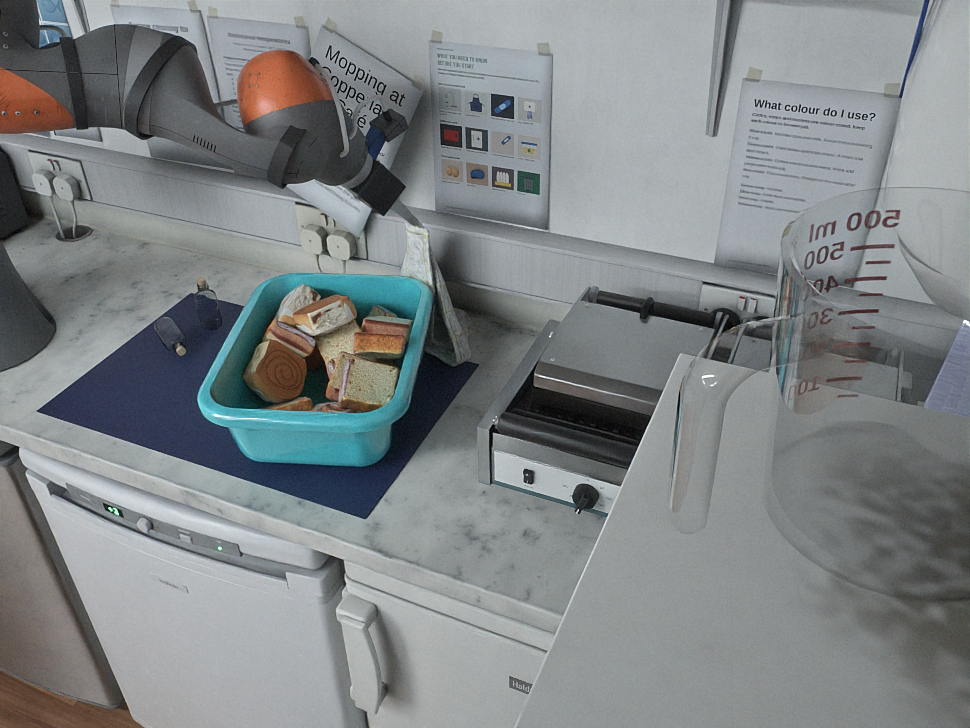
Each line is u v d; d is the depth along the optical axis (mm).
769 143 1290
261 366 1382
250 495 1312
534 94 1398
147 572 1495
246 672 1557
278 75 1179
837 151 1257
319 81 1214
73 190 1864
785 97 1247
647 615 301
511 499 1294
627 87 1333
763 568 316
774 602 304
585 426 1218
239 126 1675
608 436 1209
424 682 1364
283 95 1178
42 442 1424
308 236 1656
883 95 1194
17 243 1956
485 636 1227
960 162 541
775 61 1228
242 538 1327
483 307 1670
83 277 1831
